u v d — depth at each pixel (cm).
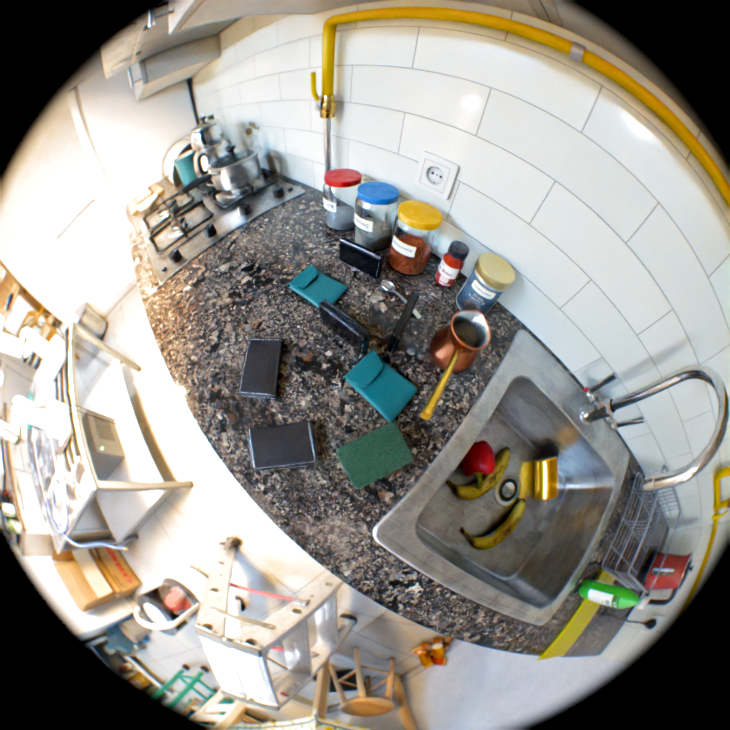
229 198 59.7
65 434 32.5
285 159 60.0
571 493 43.6
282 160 61.2
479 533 42.4
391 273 48.9
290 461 31.2
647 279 18.2
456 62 15.3
